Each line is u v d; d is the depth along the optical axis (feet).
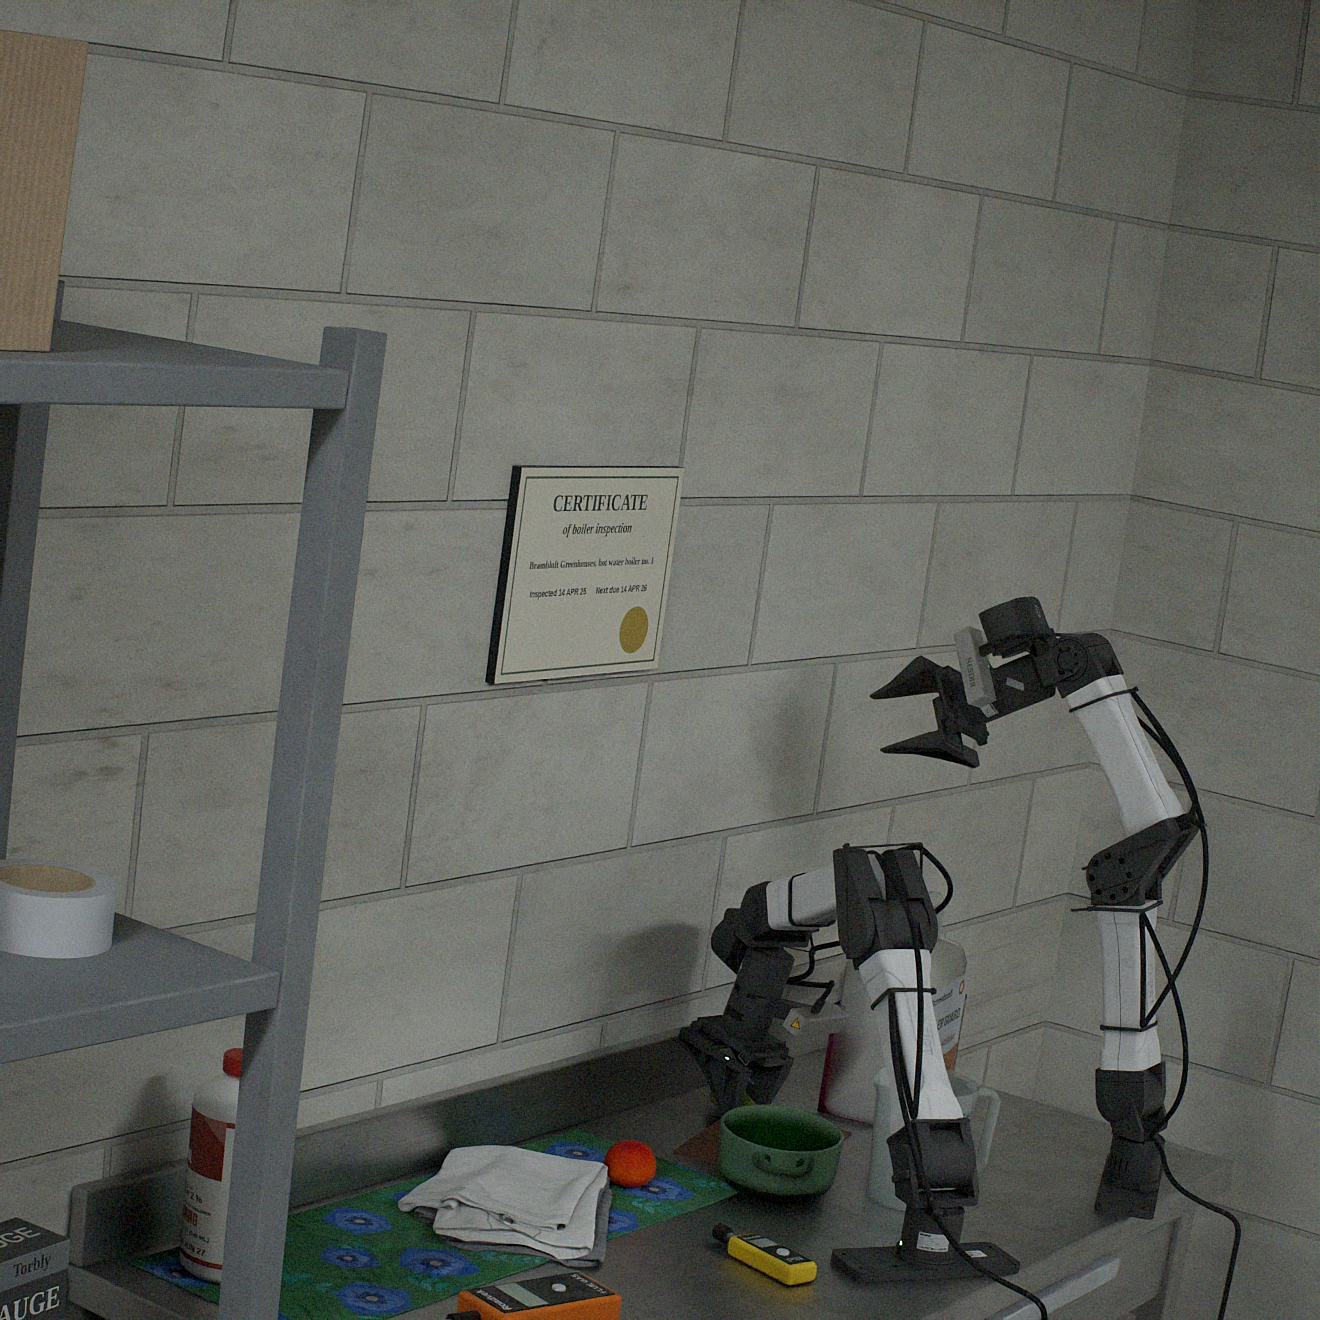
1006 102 12.156
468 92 9.249
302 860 7.293
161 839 8.772
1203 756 13.753
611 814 10.768
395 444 9.318
